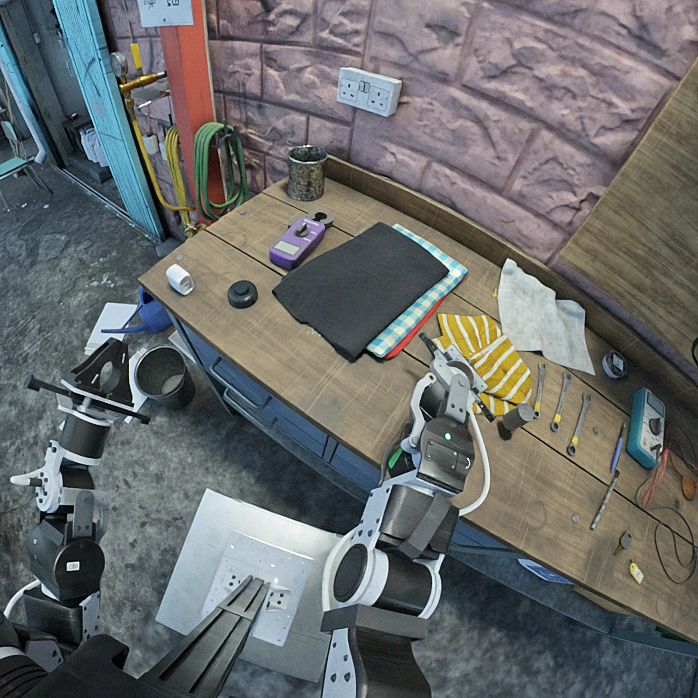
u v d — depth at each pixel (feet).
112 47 2.859
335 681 0.517
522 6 1.091
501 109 1.641
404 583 0.720
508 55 1.349
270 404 2.311
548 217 1.981
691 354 1.654
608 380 1.988
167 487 3.740
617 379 2.006
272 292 1.993
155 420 4.185
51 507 0.769
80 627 0.674
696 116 0.863
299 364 1.773
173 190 4.752
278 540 2.366
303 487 4.030
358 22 1.639
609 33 0.944
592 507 1.477
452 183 2.260
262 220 2.370
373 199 2.684
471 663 2.878
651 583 1.206
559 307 2.253
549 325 2.133
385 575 0.720
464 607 3.310
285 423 2.486
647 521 1.427
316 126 2.528
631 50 0.937
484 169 2.013
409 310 1.980
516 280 2.289
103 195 6.798
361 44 1.766
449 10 1.299
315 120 2.495
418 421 1.024
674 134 0.997
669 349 1.891
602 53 1.042
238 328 1.844
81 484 0.892
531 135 1.650
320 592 2.173
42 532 0.785
